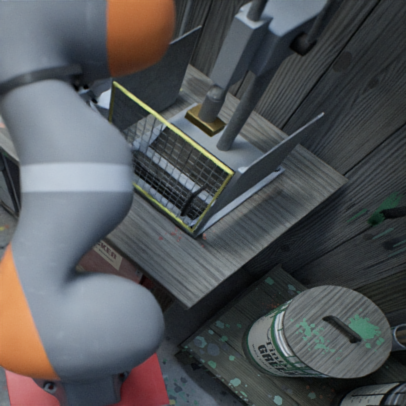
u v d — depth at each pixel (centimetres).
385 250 124.5
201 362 147.2
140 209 104.7
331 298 119.9
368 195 114.5
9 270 48.1
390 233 118.7
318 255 147.7
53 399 86.9
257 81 87.1
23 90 42.0
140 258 100.3
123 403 87.7
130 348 49.5
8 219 194.9
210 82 120.3
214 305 188.7
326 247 141.7
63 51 42.0
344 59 92.6
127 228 102.7
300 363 117.1
